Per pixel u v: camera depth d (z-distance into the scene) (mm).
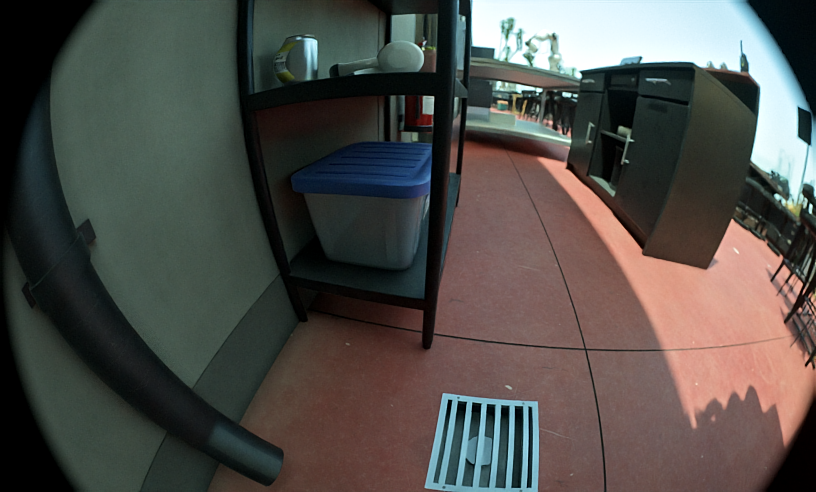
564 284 755
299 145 505
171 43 134
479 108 6101
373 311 656
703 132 515
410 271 539
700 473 178
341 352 548
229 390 356
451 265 822
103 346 93
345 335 588
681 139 597
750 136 370
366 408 443
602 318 631
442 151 312
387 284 504
